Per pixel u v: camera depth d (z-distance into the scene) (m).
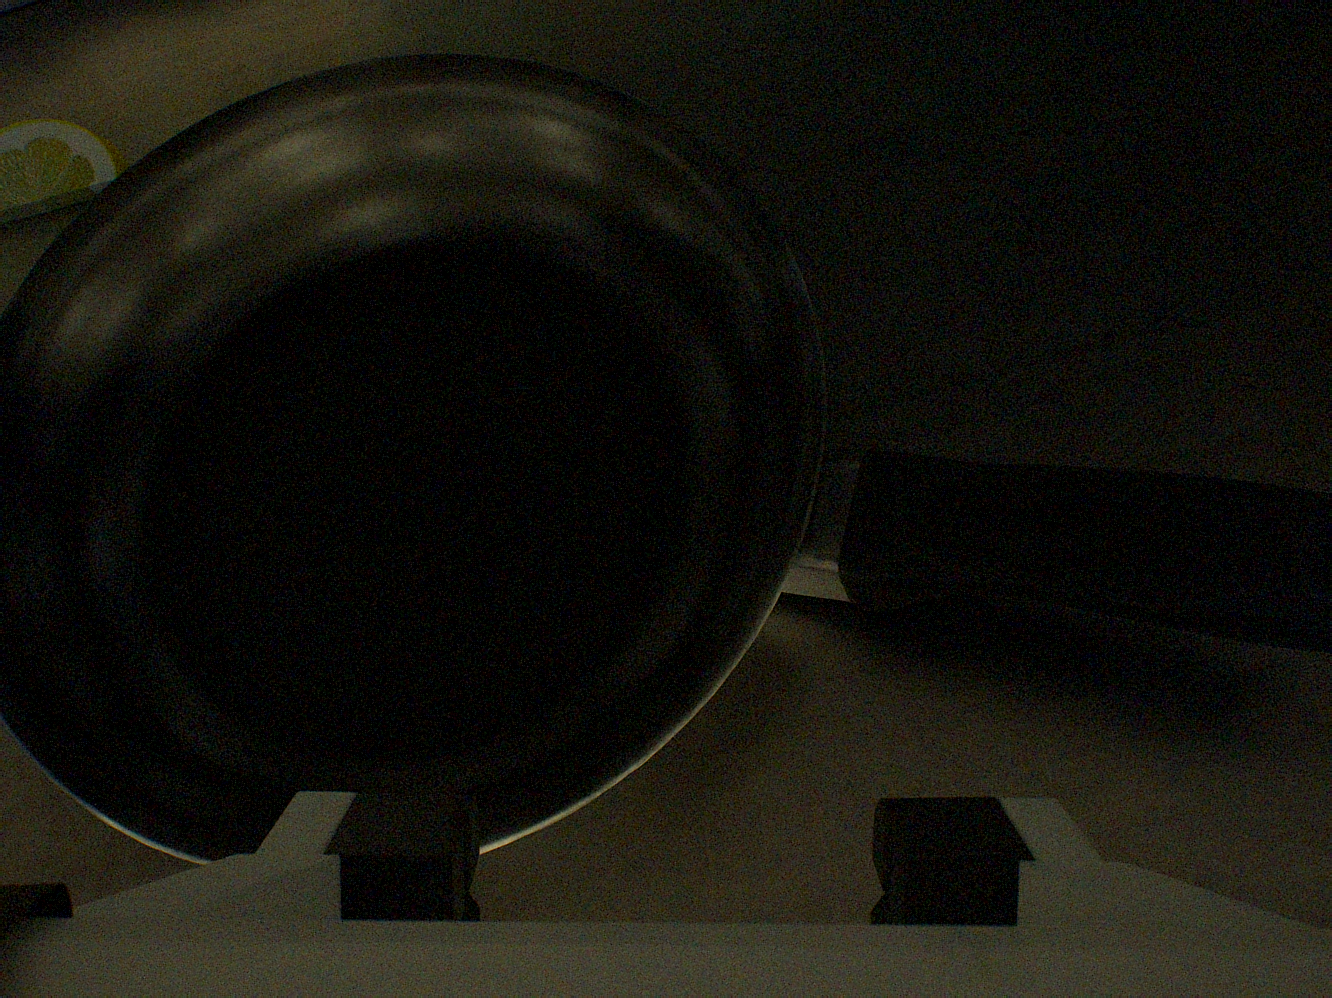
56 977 0.076
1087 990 0.075
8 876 0.376
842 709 0.362
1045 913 0.115
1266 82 0.413
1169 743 0.348
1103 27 0.427
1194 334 0.387
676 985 0.076
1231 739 0.347
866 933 0.083
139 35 0.478
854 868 0.347
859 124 0.426
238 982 0.076
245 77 0.465
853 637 0.369
